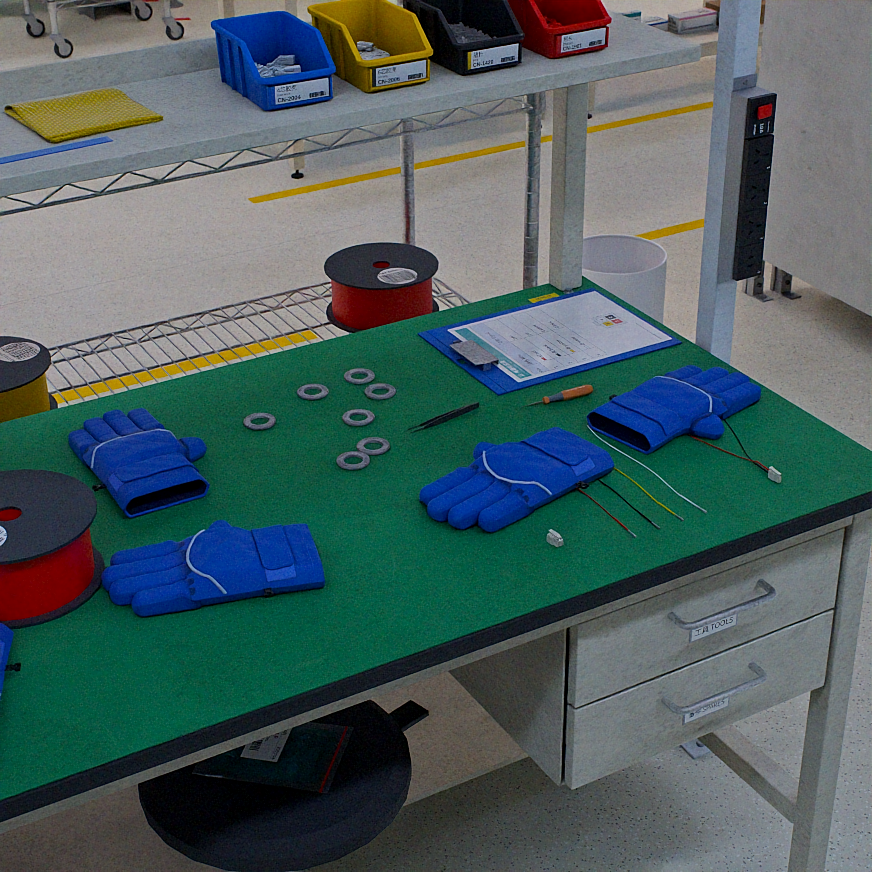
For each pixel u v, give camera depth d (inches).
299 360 94.36
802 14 153.88
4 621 72.14
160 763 65.39
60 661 69.83
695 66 242.89
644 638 79.13
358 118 77.90
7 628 70.36
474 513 78.15
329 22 80.78
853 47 149.17
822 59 153.08
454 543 77.41
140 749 64.79
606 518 79.15
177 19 257.02
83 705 67.22
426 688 103.17
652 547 76.88
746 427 86.79
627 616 77.82
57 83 80.21
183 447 83.63
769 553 80.82
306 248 184.67
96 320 168.86
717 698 81.69
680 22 229.71
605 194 197.99
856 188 153.53
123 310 170.90
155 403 90.03
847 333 163.85
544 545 77.15
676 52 85.76
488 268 179.11
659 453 84.52
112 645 70.77
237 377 92.61
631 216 191.72
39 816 64.98
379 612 72.63
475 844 101.74
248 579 73.05
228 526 77.02
